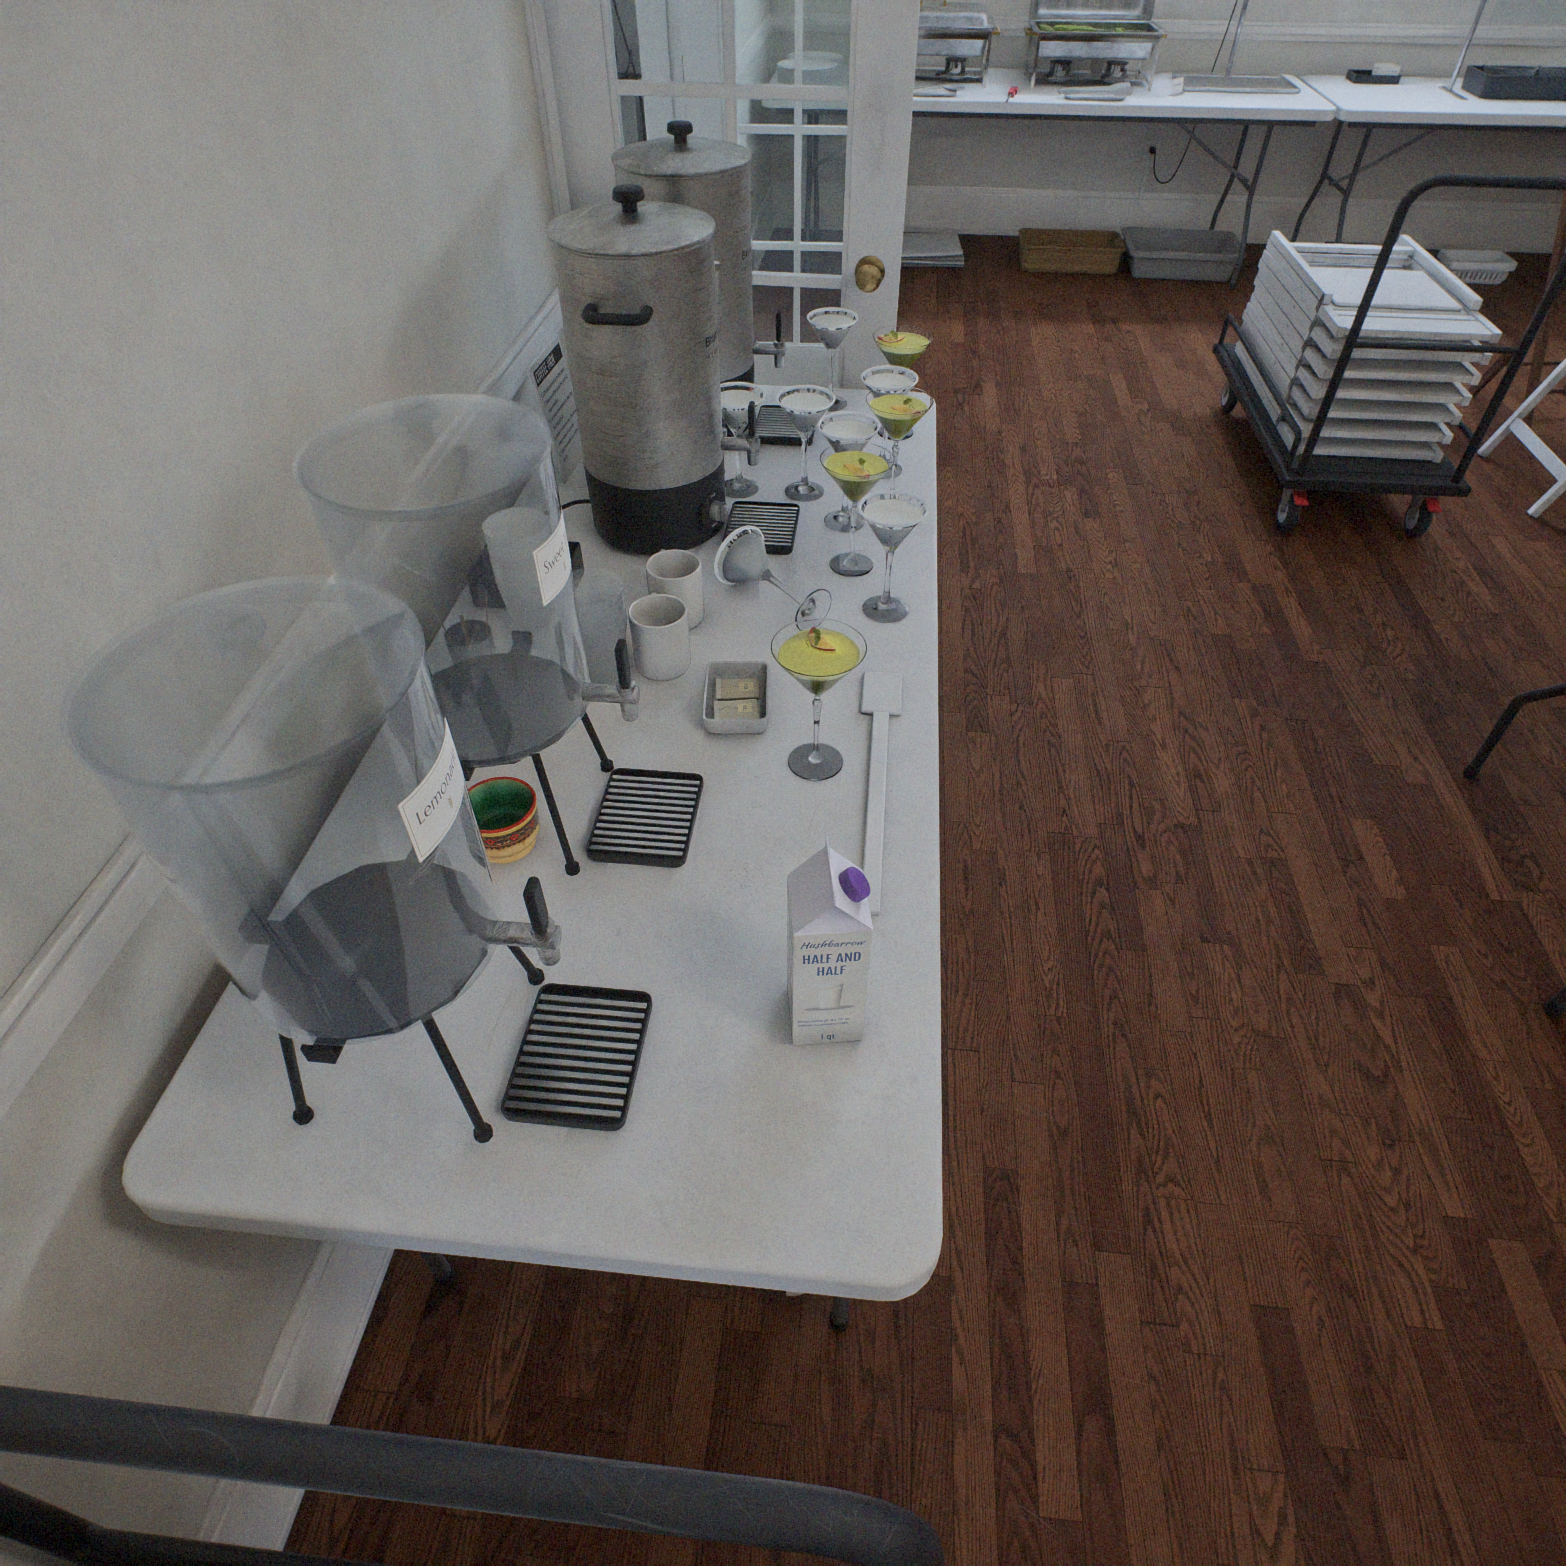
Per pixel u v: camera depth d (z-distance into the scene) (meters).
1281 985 1.944
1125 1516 1.340
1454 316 2.898
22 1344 0.880
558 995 1.051
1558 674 2.644
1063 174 5.130
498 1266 1.568
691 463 1.566
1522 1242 1.597
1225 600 2.887
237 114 1.045
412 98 1.411
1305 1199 1.646
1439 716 2.521
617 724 1.367
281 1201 0.900
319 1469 0.497
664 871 1.179
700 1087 0.980
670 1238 0.877
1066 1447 1.396
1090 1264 1.572
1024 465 3.476
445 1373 1.461
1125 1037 1.862
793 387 1.740
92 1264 0.957
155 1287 1.049
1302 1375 1.461
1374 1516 1.341
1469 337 2.803
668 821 1.215
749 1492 0.490
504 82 1.726
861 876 0.903
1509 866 2.164
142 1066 1.006
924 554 1.679
